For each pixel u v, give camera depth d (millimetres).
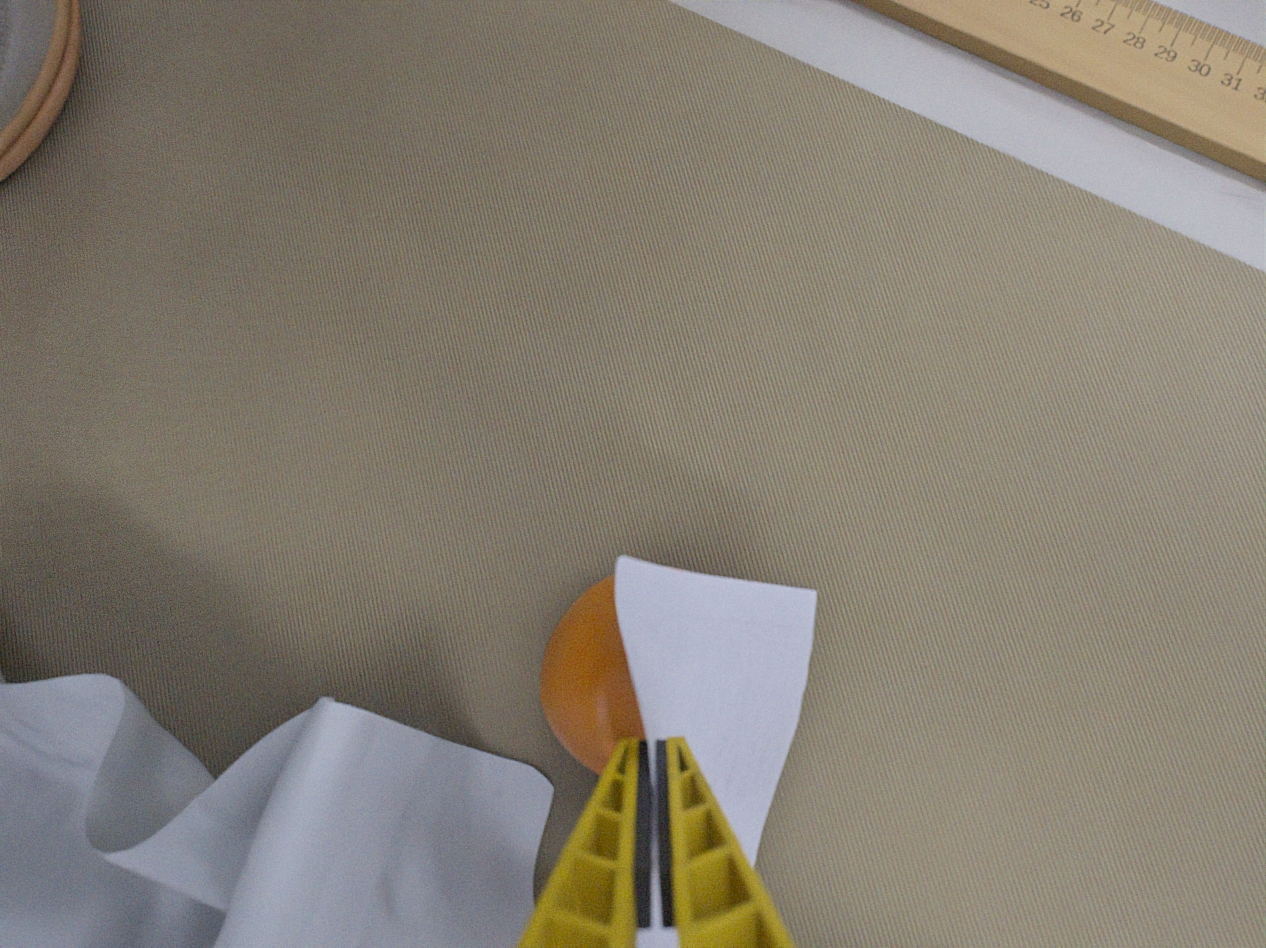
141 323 190
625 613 105
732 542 172
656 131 191
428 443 180
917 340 177
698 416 177
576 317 183
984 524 169
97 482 184
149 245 194
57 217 197
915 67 192
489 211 190
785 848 160
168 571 179
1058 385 173
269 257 191
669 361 180
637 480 175
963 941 155
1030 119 188
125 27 206
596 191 189
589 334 182
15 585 181
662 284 183
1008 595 166
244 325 188
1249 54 181
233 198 195
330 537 178
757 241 184
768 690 130
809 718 164
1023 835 157
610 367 181
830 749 163
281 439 183
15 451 187
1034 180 182
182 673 174
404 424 181
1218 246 179
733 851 72
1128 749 159
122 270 193
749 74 192
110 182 198
